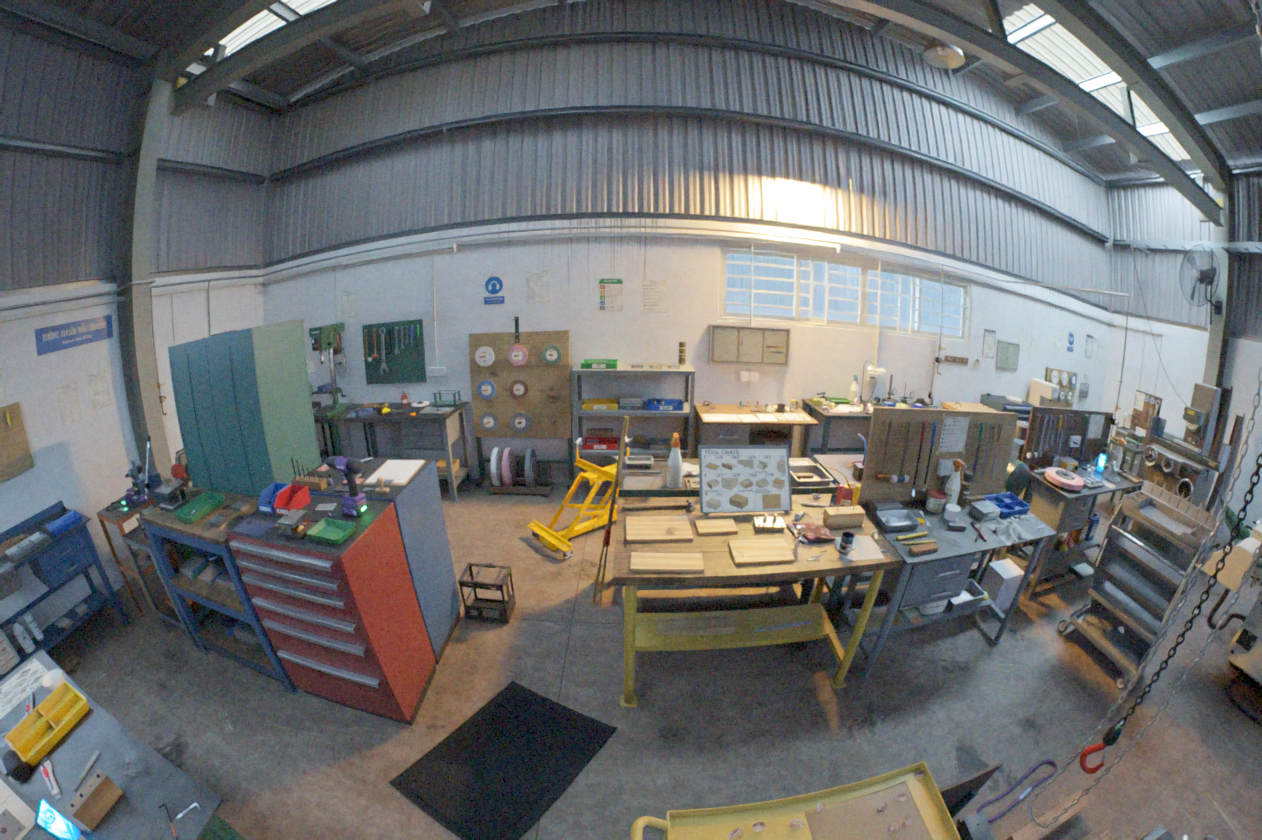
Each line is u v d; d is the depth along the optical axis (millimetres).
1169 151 1670
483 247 3950
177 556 2018
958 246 3845
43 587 1105
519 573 3062
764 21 3198
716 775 1513
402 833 1102
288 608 1464
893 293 3956
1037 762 1016
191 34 1313
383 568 1674
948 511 1938
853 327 4079
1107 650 1290
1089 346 3875
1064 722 1138
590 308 4109
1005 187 3467
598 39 3325
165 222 2341
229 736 1242
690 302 4069
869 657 1903
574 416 3991
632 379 4290
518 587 2904
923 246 3890
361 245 3922
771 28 3237
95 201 1442
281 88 3070
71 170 1103
